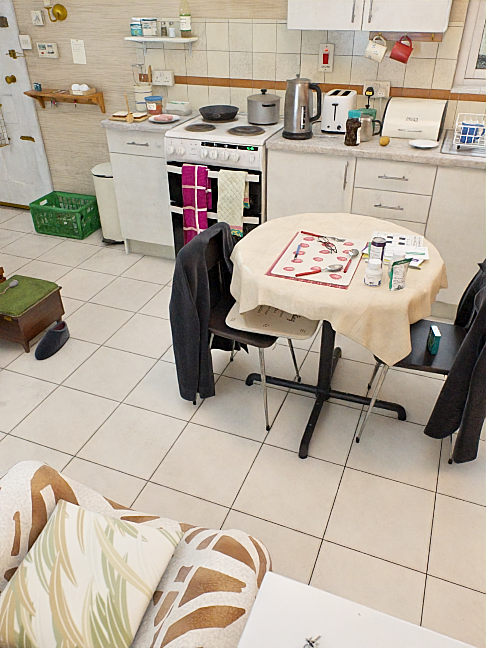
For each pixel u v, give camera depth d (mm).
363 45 2916
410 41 2617
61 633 1115
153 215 3497
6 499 1315
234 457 2172
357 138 2674
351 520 1914
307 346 2818
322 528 1888
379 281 1779
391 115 2810
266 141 2801
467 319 2163
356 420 2345
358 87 3037
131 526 1327
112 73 3574
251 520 1919
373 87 2980
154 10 3250
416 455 2170
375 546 1826
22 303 2687
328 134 2903
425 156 2542
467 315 2146
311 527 1892
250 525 1902
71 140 3986
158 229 3541
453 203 2628
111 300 3243
